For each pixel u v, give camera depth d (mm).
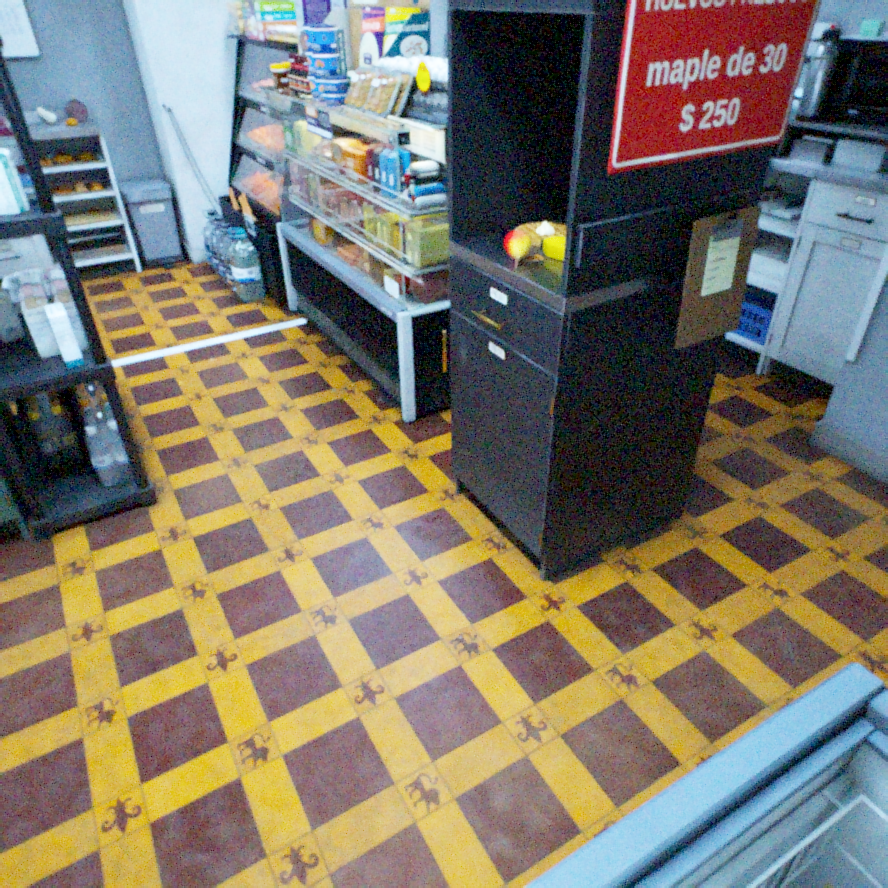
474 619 1947
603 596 2014
